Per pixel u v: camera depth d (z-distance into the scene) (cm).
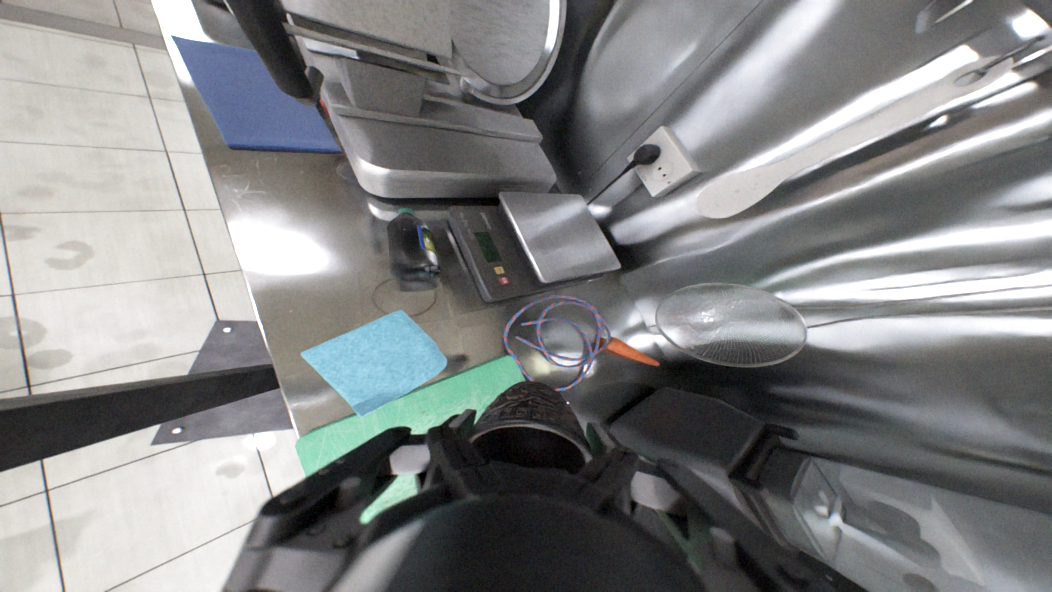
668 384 54.3
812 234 30.4
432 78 45.2
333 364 30.2
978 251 22.3
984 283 22.6
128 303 78.6
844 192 27.2
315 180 38.2
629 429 39.8
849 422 34.1
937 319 25.3
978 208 21.6
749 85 30.2
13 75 86.5
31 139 82.7
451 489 6.6
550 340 45.6
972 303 23.4
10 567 56.6
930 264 24.5
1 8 91.7
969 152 21.0
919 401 28.3
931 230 23.8
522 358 41.9
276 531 5.2
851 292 29.5
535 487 7.4
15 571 56.7
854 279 29.0
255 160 35.6
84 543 61.3
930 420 28.1
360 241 37.7
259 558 5.0
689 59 34.0
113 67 99.7
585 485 6.7
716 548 5.9
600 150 51.2
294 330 30.5
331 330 32.1
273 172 36.0
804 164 23.9
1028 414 23.1
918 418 28.8
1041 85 18.1
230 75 38.2
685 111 36.6
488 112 46.6
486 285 39.3
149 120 98.4
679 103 36.8
